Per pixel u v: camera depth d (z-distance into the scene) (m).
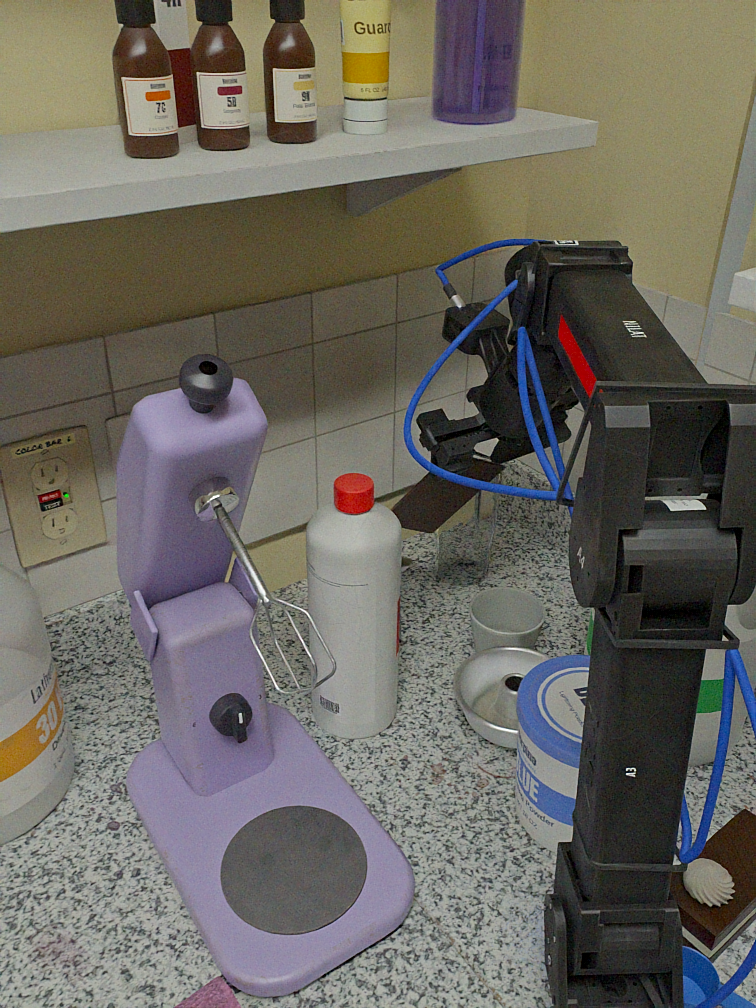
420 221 0.962
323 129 0.732
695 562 0.466
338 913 0.682
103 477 0.864
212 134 0.643
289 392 0.948
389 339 0.996
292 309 0.905
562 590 1.073
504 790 0.818
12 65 0.681
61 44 0.693
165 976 0.670
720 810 0.803
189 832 0.746
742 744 0.869
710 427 0.464
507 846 0.768
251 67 0.785
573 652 0.979
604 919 0.556
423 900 0.724
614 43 0.887
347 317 0.950
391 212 0.935
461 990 0.663
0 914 0.712
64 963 0.679
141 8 0.583
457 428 0.769
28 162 0.609
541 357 0.701
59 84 0.704
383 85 0.699
